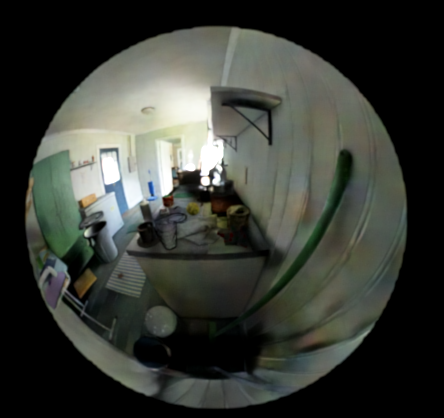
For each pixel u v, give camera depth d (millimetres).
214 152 3097
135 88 655
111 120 1240
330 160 134
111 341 331
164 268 470
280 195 352
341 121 67
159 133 3059
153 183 3779
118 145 2258
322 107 90
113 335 414
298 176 248
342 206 124
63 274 173
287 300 267
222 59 426
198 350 547
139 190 3856
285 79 129
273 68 130
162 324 505
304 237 238
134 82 507
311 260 204
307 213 228
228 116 415
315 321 127
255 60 167
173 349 522
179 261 447
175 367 345
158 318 537
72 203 897
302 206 245
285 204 326
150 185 3705
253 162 575
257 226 583
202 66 559
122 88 498
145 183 3851
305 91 102
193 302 647
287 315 242
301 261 174
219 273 489
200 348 567
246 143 648
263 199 495
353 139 61
